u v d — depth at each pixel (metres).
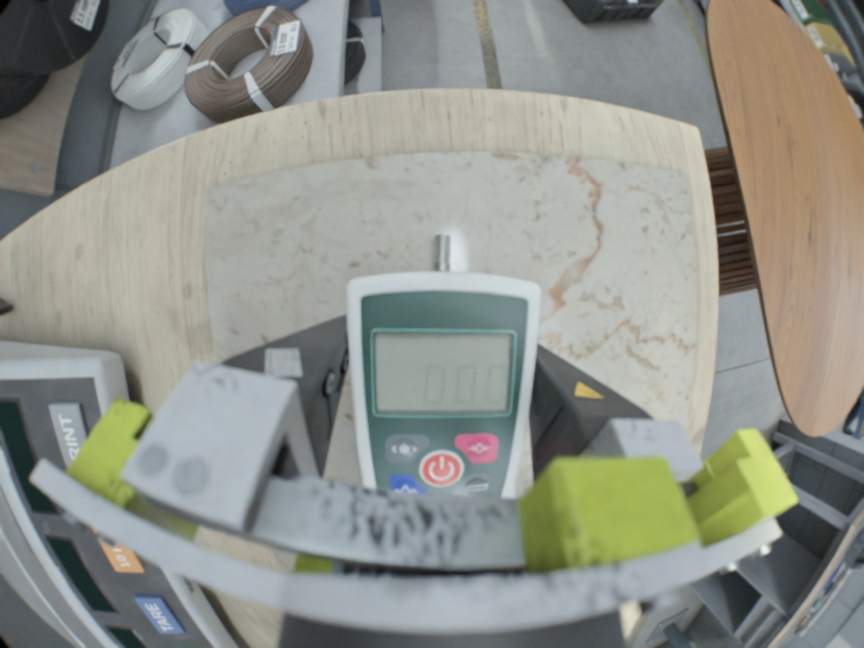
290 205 0.121
